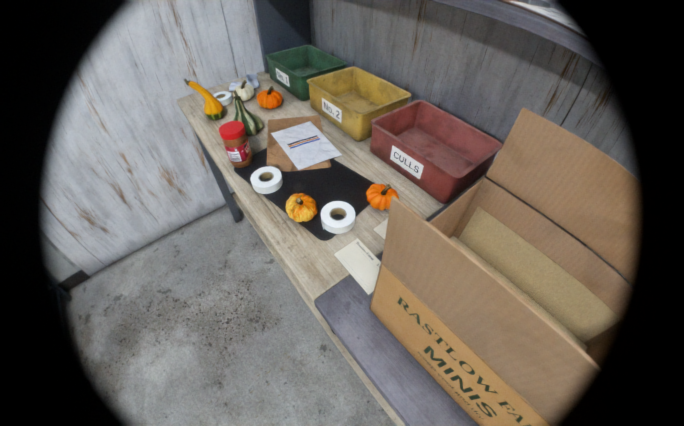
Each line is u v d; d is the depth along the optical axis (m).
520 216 0.489
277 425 1.075
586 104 0.568
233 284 1.509
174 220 1.689
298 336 1.332
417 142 0.917
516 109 0.729
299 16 1.209
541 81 0.635
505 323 0.230
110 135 1.147
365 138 0.924
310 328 1.359
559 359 0.193
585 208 0.388
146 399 1.097
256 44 1.335
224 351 1.272
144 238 1.616
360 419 1.097
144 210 1.505
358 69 1.073
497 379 0.299
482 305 0.246
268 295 1.471
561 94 0.609
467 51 0.761
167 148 1.380
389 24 0.935
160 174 1.442
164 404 1.093
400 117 0.883
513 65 0.675
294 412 1.111
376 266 0.609
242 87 1.091
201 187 1.674
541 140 0.403
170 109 1.268
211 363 1.232
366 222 0.694
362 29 1.051
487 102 0.793
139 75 1.080
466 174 0.657
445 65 0.845
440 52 0.835
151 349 1.254
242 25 1.230
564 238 0.434
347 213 0.676
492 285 0.218
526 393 0.261
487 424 0.377
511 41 0.645
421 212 0.718
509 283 0.577
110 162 1.219
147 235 1.618
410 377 0.463
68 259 1.322
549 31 0.319
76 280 1.428
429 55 0.874
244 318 1.385
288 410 1.116
